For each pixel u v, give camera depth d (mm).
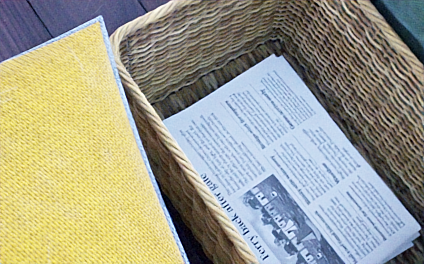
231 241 781
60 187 667
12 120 688
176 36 916
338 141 1002
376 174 990
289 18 1030
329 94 1038
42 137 686
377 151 1003
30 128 688
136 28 844
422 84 925
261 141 991
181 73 1001
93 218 663
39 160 675
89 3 1078
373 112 973
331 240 949
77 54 744
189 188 822
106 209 671
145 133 882
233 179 967
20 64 730
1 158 668
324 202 967
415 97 892
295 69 1063
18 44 1041
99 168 690
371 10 882
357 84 972
